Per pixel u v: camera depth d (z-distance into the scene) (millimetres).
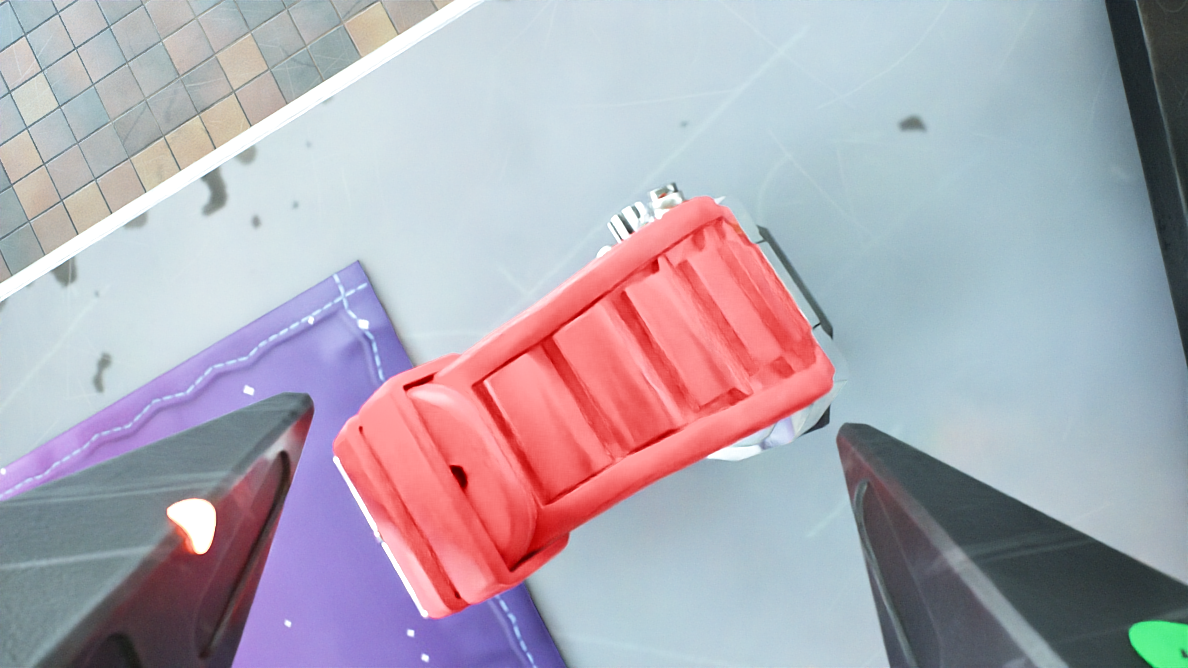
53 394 172
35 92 1014
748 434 76
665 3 153
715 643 150
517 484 73
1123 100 141
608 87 155
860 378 147
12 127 1019
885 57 147
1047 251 142
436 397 75
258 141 166
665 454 74
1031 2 143
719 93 151
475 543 74
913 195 146
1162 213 137
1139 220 140
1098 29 142
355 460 83
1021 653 60
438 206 160
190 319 168
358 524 161
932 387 145
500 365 76
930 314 145
